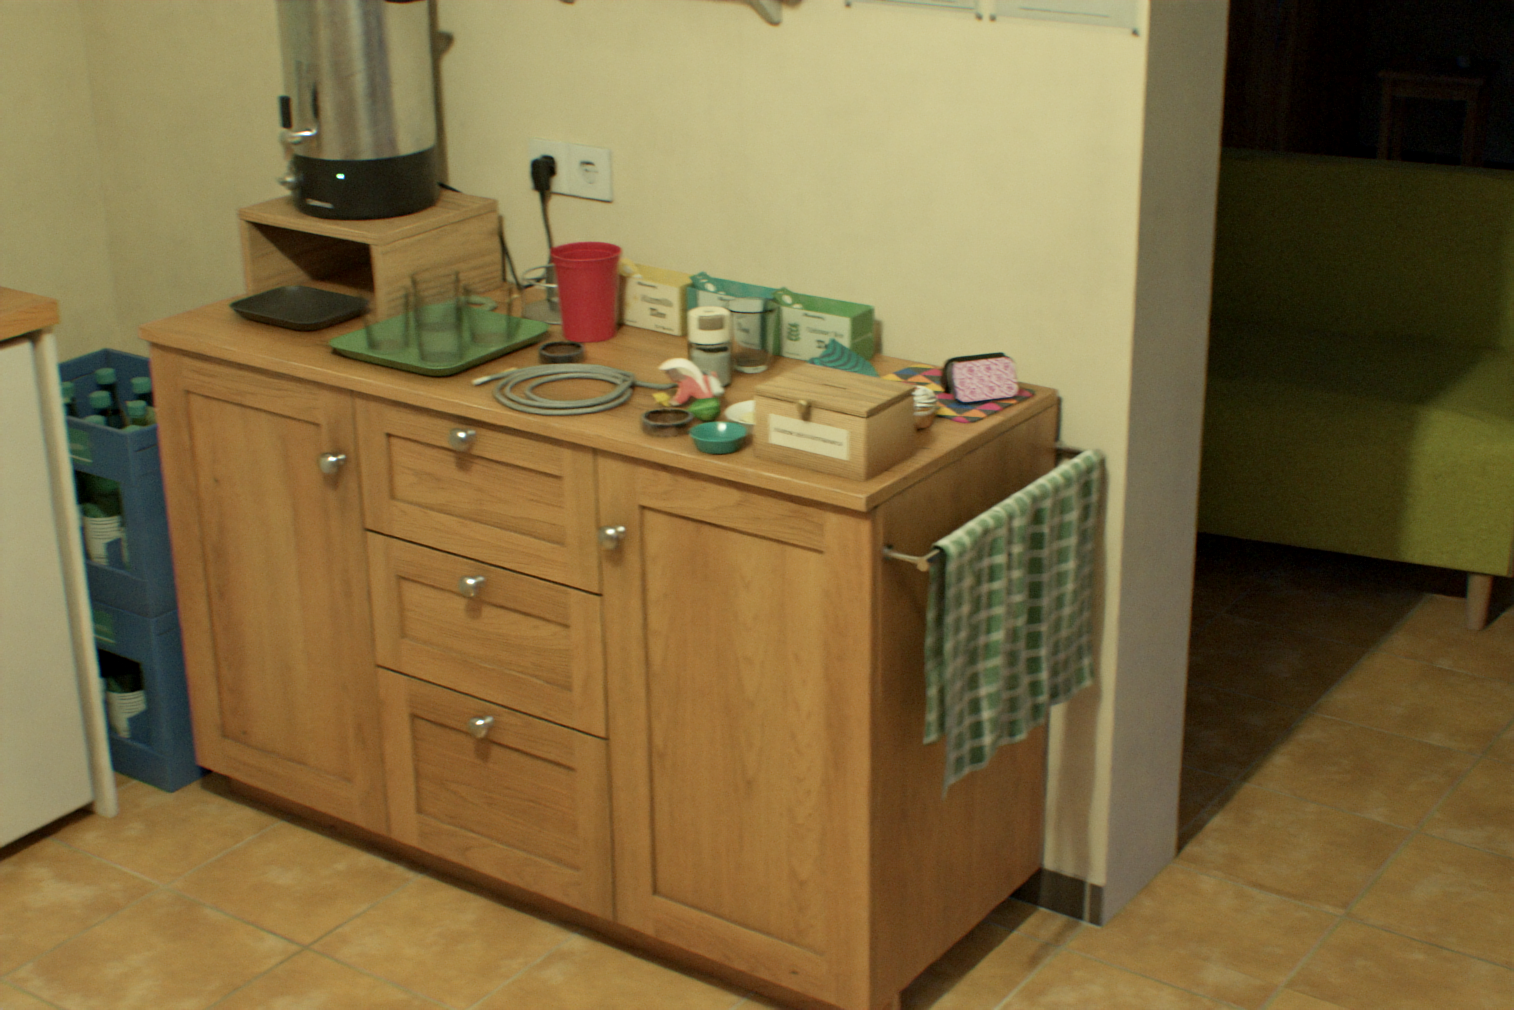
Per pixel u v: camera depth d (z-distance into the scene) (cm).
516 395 319.3
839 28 324.2
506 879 345.7
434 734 345.9
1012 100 311.9
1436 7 780.6
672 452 297.6
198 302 422.5
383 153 349.4
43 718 365.9
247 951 343.4
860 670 292.9
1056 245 315.1
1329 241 482.8
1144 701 342.9
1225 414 449.3
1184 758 398.0
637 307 347.7
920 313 331.5
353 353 332.8
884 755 299.8
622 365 331.5
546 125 360.9
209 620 367.8
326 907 354.9
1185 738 405.0
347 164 348.9
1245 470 449.7
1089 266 313.1
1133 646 335.1
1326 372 456.9
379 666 347.7
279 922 350.9
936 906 321.7
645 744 319.5
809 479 287.4
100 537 382.3
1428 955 339.3
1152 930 346.5
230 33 395.3
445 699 340.8
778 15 328.3
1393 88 742.4
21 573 356.4
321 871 365.1
